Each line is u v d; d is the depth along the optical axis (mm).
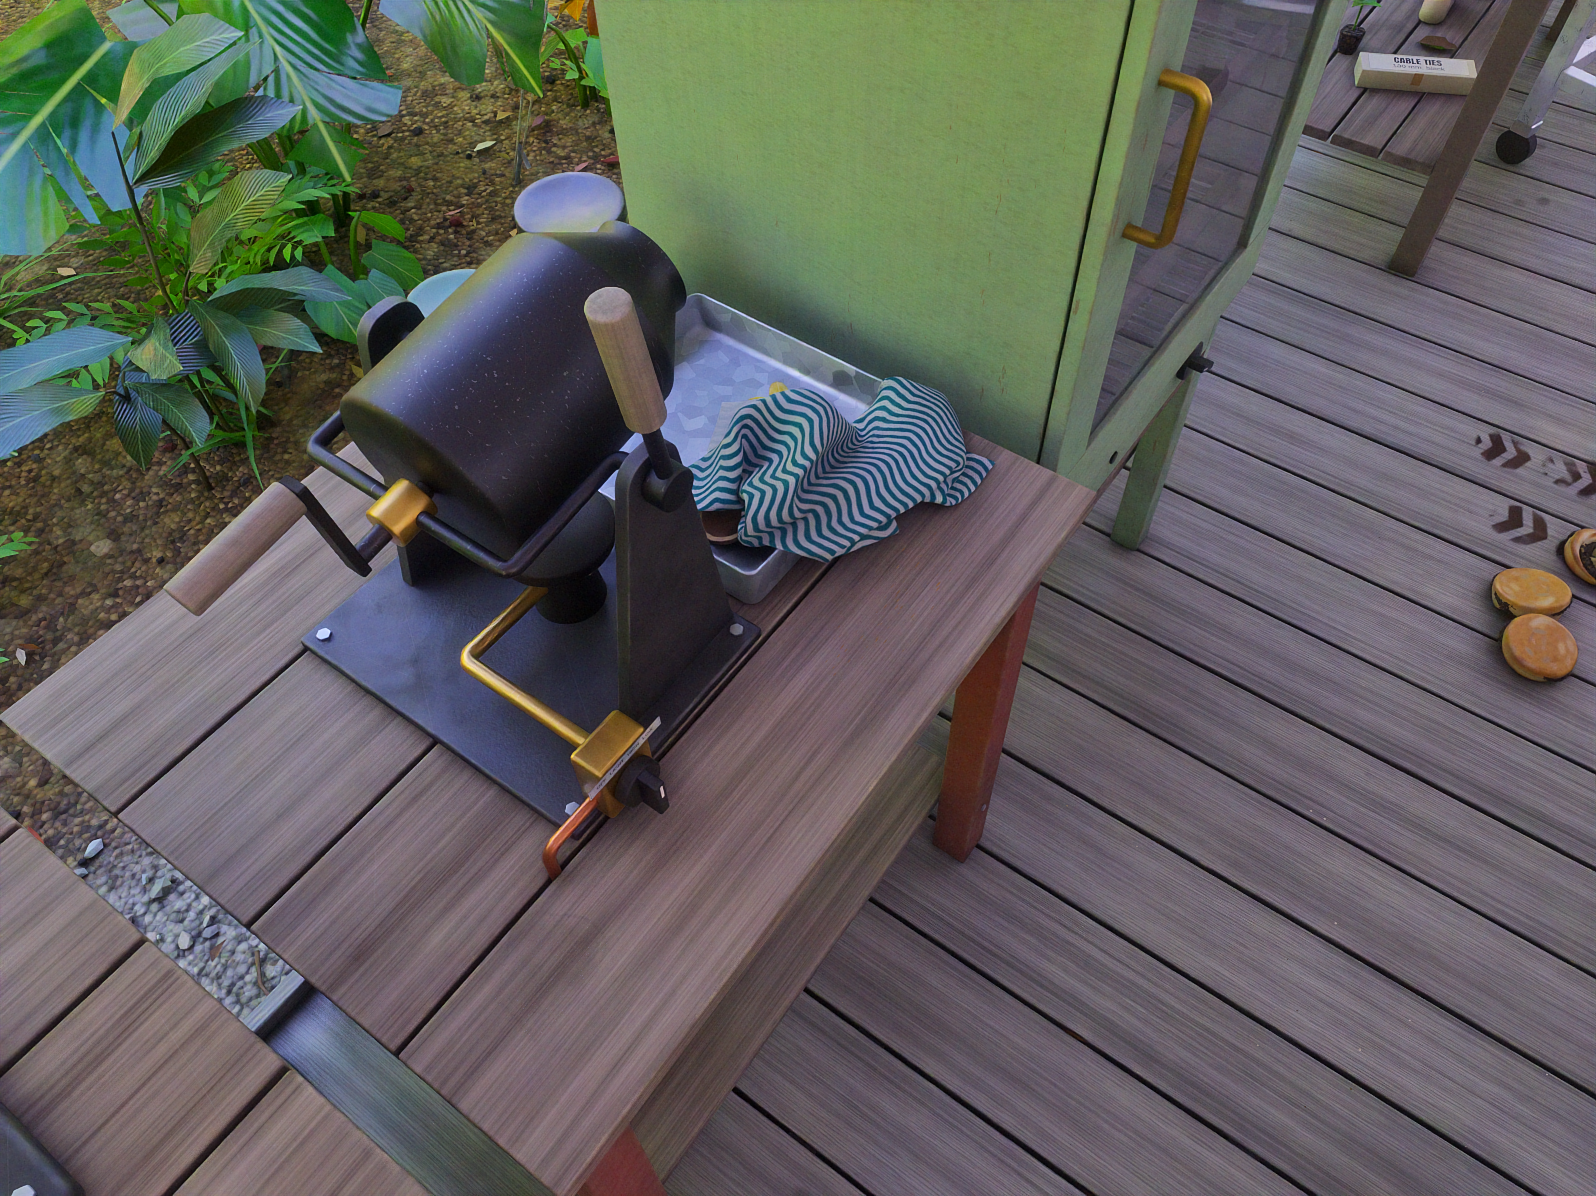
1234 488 2000
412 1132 1431
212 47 1736
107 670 982
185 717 954
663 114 1151
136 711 958
